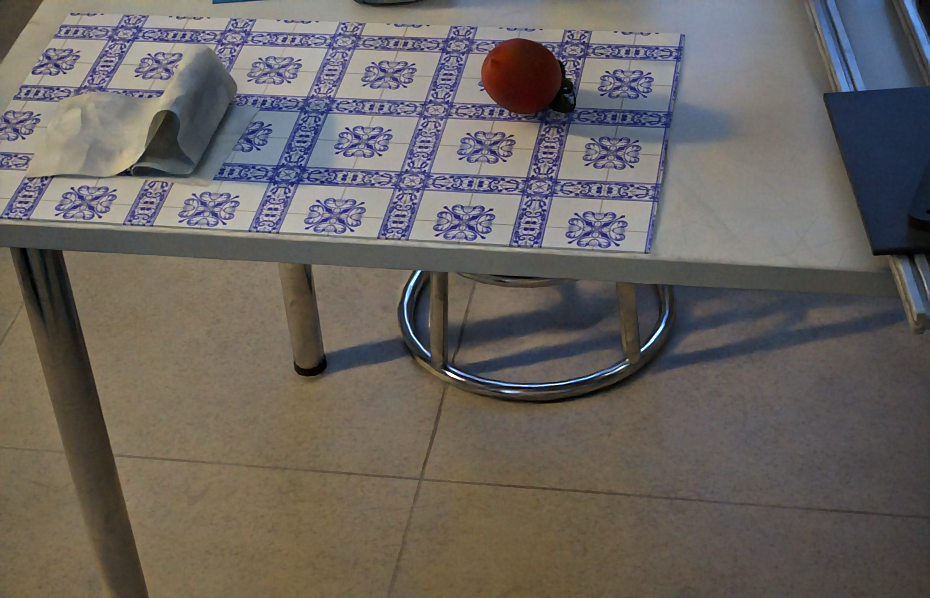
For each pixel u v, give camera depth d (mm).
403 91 1504
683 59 1519
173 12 1630
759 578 2051
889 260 1292
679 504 2146
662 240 1333
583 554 2095
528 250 1334
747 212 1352
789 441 2216
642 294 2448
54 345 1544
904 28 1528
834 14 1519
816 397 2273
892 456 2185
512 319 2425
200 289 2515
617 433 2245
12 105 1524
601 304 2437
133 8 1640
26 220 1400
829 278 1303
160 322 2465
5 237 1410
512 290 2472
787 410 2258
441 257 1350
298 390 2342
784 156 1404
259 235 1368
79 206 1407
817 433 2223
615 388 2308
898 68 1489
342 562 2108
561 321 2415
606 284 2469
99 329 2462
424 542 2124
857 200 1312
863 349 2336
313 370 2356
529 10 1595
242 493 2205
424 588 2070
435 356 2318
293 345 2339
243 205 1395
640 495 2161
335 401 2322
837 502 2133
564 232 1344
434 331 2297
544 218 1359
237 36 1588
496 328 2413
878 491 2143
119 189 1421
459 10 1603
